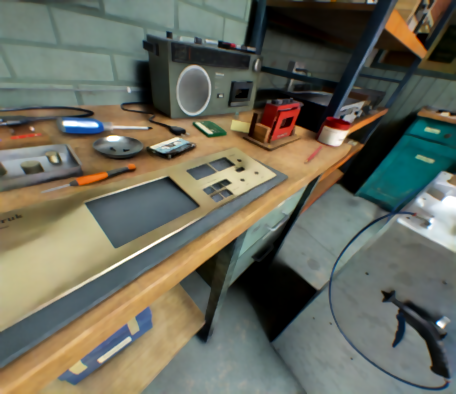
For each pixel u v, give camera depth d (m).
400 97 1.945
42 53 0.480
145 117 0.573
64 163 0.334
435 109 1.661
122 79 0.614
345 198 2.006
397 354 0.470
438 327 0.374
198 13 0.677
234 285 1.088
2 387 0.134
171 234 0.241
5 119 0.394
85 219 0.229
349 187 2.203
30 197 0.266
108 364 0.634
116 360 0.643
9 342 0.148
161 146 0.424
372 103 1.237
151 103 0.717
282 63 1.141
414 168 1.678
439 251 0.355
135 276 0.197
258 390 0.783
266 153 0.507
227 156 0.414
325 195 1.996
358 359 0.558
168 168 0.335
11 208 0.248
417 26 1.434
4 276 0.174
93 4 0.497
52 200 0.238
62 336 0.159
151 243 0.225
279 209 0.637
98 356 0.584
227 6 0.736
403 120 1.987
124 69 0.605
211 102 0.659
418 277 0.391
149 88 0.686
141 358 0.654
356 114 1.014
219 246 0.273
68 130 0.399
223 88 0.663
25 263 0.185
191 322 0.750
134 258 0.211
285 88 1.304
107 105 0.596
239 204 0.311
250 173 0.385
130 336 0.646
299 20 0.941
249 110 0.819
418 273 0.389
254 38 0.830
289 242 1.407
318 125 0.776
